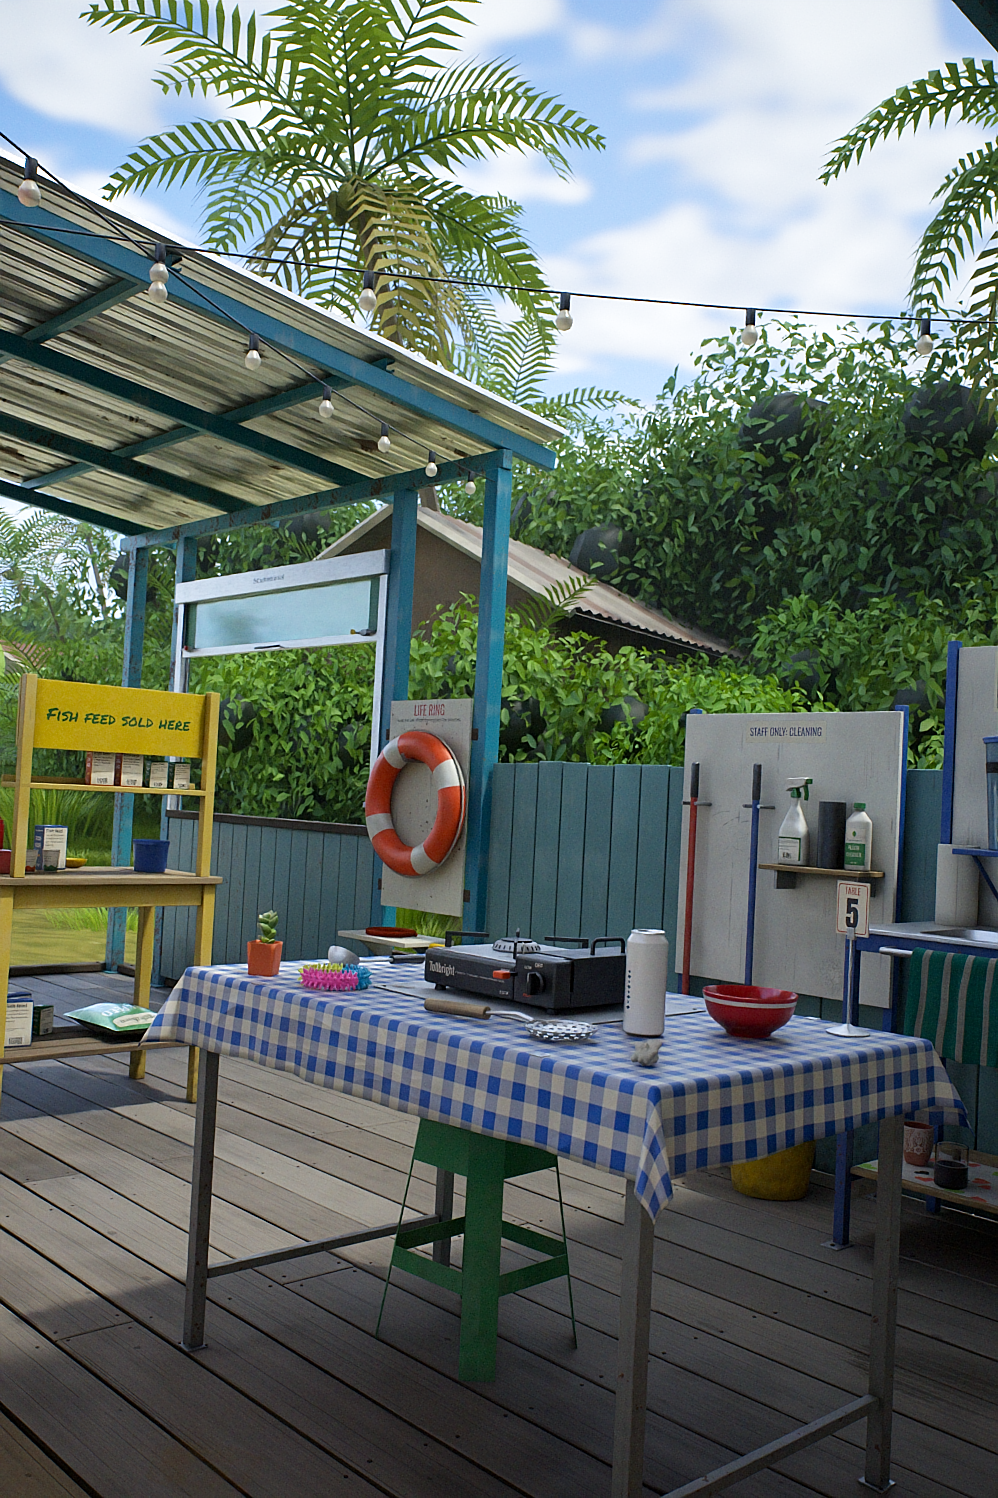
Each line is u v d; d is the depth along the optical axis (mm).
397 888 5591
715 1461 2236
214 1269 2605
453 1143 2606
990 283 17326
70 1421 2260
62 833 4547
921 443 19579
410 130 17946
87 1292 2830
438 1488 2103
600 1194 3733
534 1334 2732
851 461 20191
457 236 19722
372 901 5732
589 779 4880
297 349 4640
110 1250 3088
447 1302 2880
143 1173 3703
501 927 5180
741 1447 2291
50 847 4506
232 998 2474
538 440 5555
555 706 15704
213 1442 2215
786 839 4017
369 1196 3609
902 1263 3276
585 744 14198
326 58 17009
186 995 2599
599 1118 1779
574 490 24604
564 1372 2556
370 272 2916
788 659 16510
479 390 5122
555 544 25043
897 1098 2113
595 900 4821
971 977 3076
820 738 4063
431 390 5169
